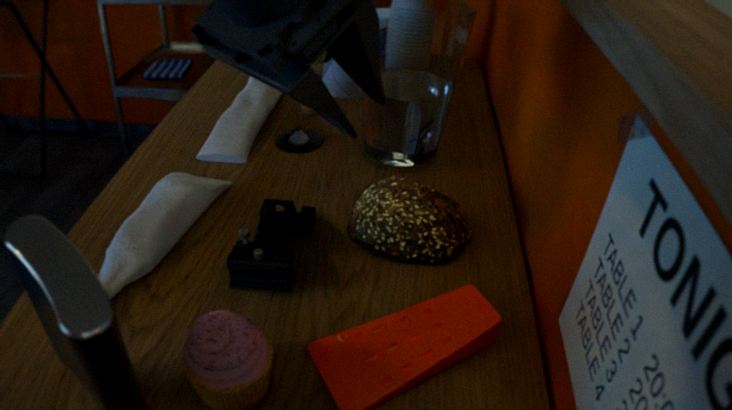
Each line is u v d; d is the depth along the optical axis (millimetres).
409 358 368
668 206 233
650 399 224
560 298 382
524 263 481
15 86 2273
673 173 231
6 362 344
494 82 765
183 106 695
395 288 444
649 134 259
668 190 234
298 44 289
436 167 604
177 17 2030
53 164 2162
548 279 418
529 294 447
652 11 304
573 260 364
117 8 2018
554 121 444
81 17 2049
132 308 403
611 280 291
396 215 466
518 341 403
